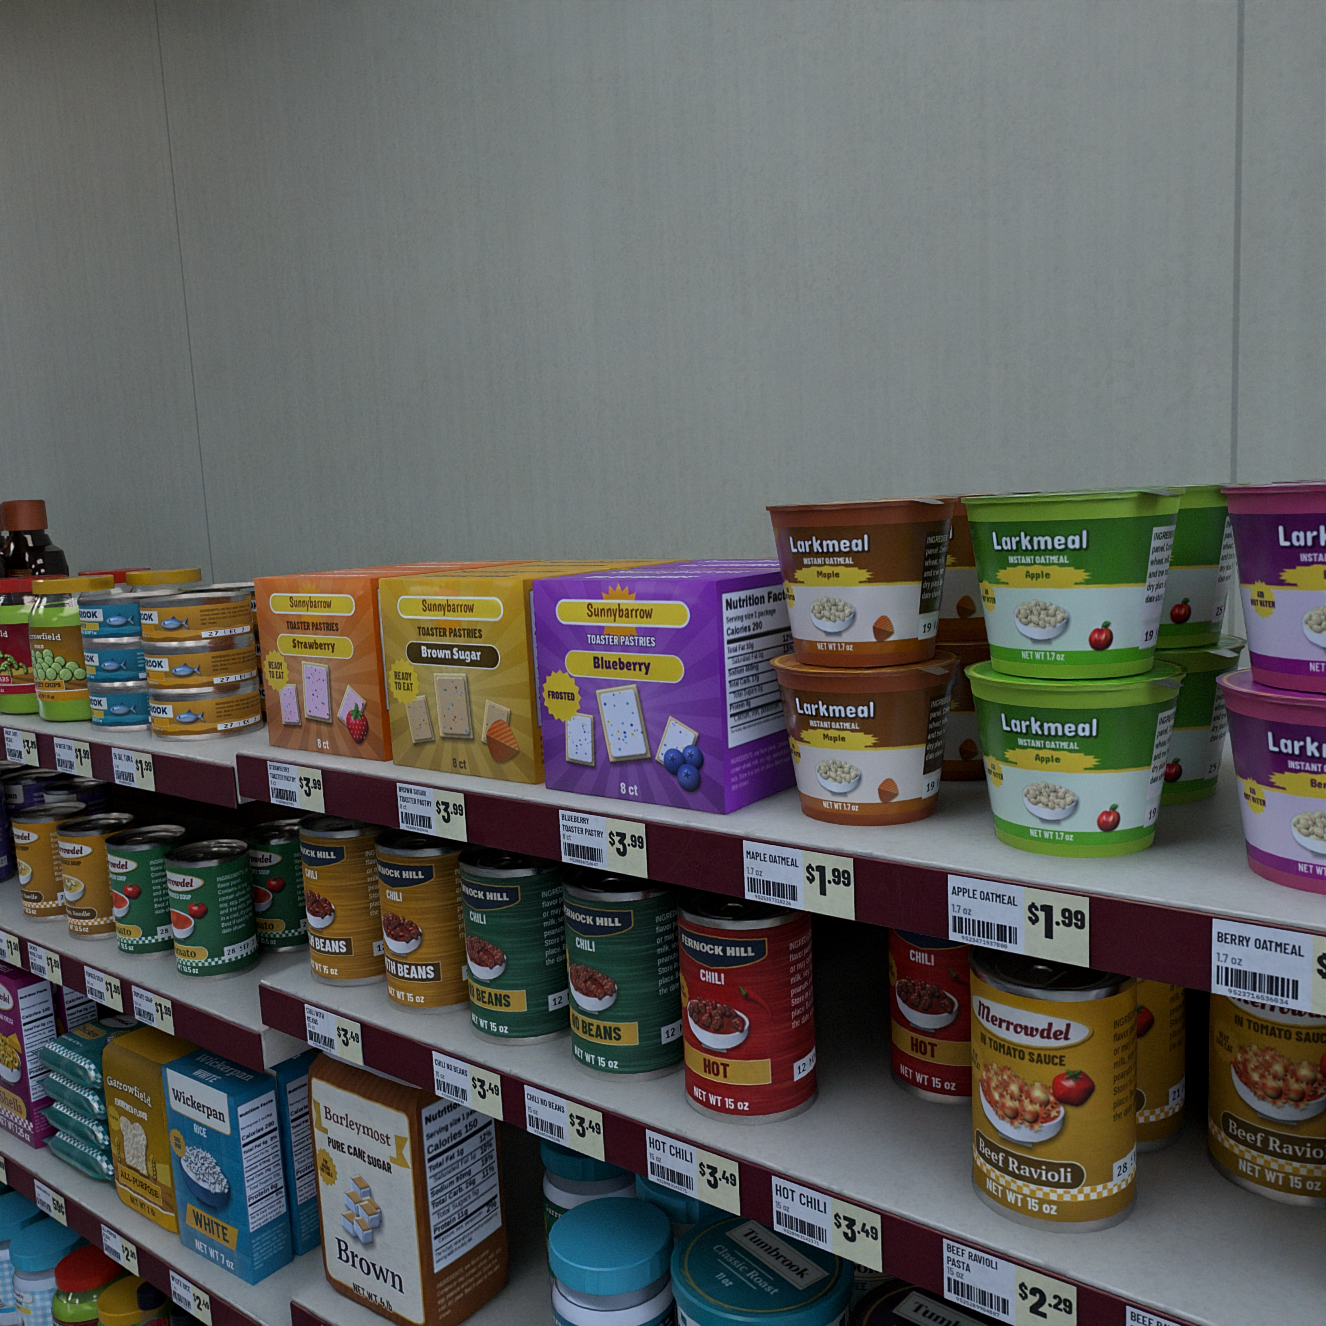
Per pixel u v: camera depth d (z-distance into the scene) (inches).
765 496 40.09
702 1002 25.32
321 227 52.21
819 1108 25.79
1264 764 18.37
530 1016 29.39
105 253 63.26
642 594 24.72
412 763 30.08
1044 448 34.11
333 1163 34.81
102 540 67.59
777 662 23.86
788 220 38.14
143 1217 43.03
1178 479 32.02
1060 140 32.69
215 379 58.68
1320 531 17.19
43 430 70.05
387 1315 34.40
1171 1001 23.35
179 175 58.19
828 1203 22.81
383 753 30.93
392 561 52.36
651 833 24.33
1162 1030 23.32
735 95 38.70
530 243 44.94
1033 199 33.35
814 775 23.26
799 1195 23.21
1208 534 22.48
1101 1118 20.90
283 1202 39.66
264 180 54.20
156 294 60.84
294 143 52.56
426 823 28.63
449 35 46.02
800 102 37.32
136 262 61.56
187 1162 40.17
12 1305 53.52
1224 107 30.14
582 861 25.59
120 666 39.31
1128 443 32.68
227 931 38.69
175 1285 40.05
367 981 33.72
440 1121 33.17
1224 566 22.95
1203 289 31.01
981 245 34.43
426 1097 32.91
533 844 26.51
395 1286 33.91
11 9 65.75
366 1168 33.90
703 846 23.54
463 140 46.33
